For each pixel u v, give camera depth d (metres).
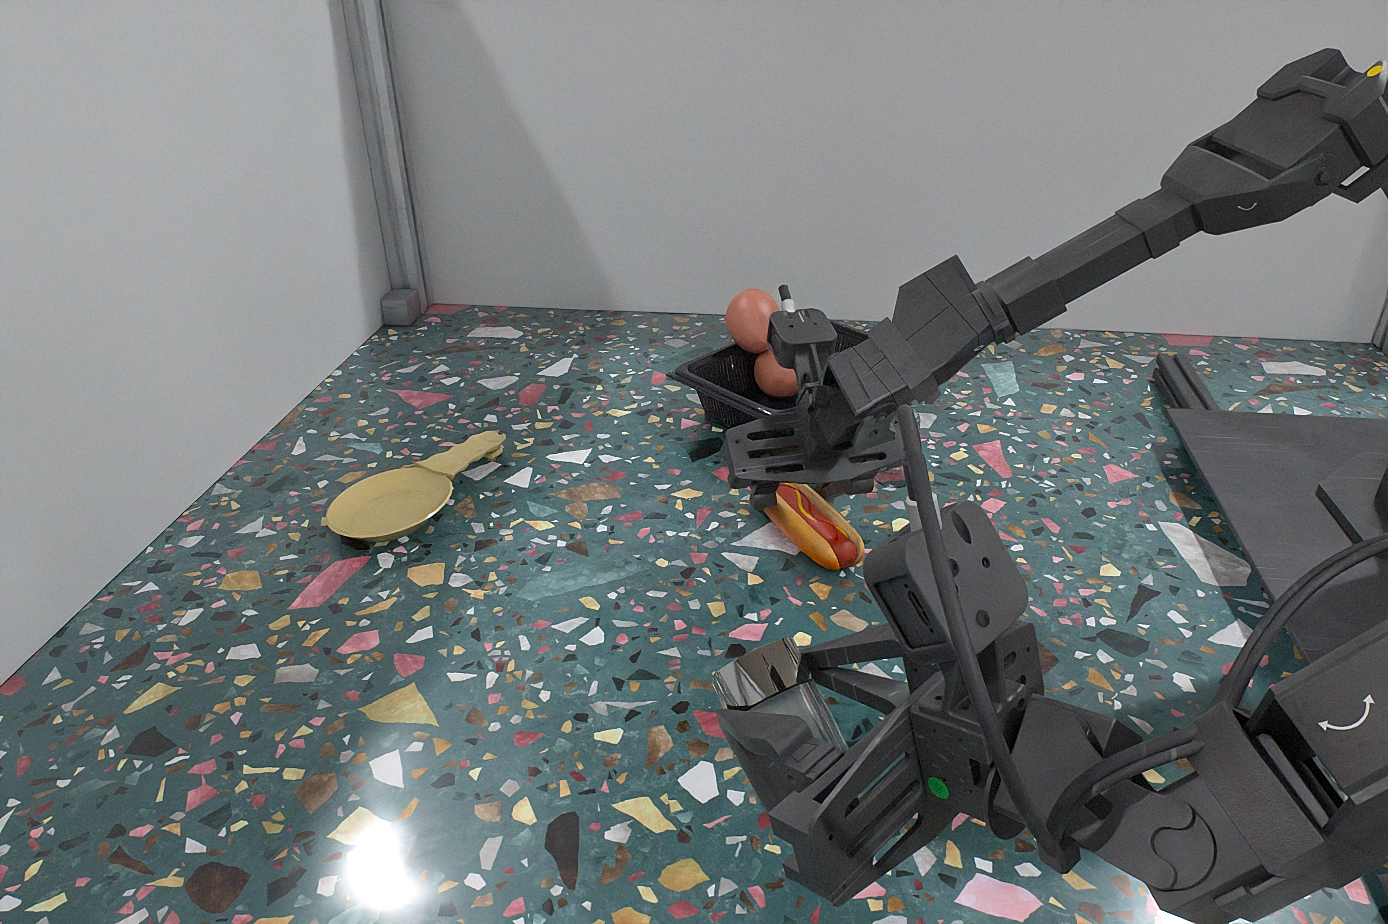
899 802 0.414
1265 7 1.037
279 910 0.551
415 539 0.866
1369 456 0.876
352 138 1.178
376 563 0.836
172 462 0.888
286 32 1.025
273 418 1.047
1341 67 0.624
